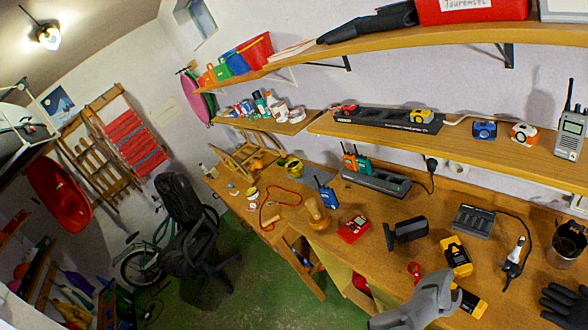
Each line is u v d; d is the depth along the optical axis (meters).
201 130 2.589
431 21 0.352
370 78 0.786
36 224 1.707
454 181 0.764
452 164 0.691
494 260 0.544
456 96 0.583
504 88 0.456
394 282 0.652
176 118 2.387
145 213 2.434
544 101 0.387
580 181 0.285
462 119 0.581
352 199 0.998
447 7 0.310
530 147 0.404
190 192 1.763
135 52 1.941
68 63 1.441
